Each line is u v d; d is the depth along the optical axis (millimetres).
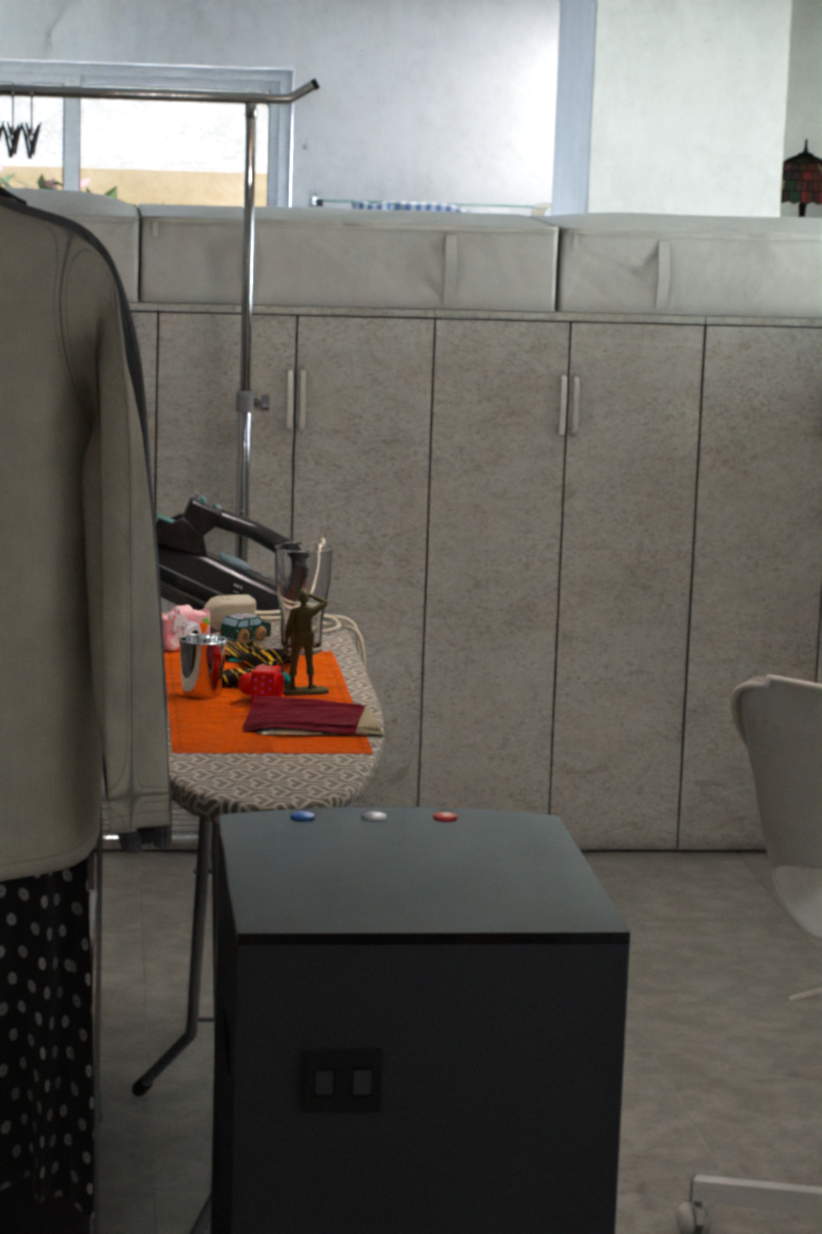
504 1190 2175
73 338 2487
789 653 6139
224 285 5859
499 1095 2158
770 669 6141
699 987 5272
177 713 3676
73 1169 2898
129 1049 4832
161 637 2672
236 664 3996
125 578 2475
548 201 9102
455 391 5937
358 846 2359
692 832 6196
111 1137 4429
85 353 2499
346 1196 2160
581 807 6155
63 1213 3162
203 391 5876
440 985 2135
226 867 2297
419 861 2319
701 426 6014
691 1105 4655
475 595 6031
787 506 6071
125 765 2503
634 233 5937
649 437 6005
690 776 6170
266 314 6415
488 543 6012
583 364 5957
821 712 3664
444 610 6030
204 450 5901
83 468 2524
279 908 2174
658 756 6152
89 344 2492
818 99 7910
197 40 8872
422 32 8947
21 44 8812
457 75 8987
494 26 8969
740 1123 4581
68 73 8934
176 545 4407
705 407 6006
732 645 6120
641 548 6053
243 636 4140
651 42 7327
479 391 5943
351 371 5903
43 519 2504
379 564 5993
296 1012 2126
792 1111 4643
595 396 5974
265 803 3237
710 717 6148
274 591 4423
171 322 5839
